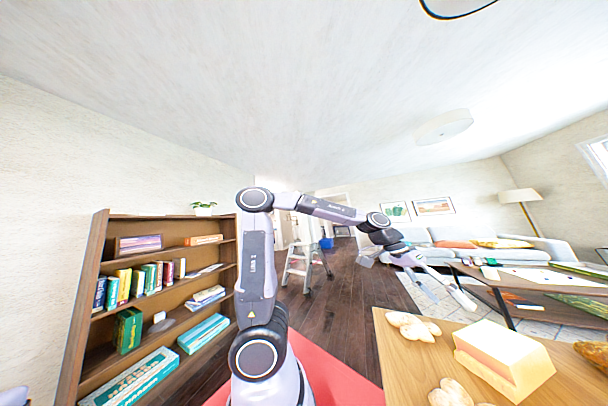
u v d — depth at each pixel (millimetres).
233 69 707
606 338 789
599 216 1452
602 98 1134
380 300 1321
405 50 686
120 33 549
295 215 7144
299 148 1519
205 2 491
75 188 754
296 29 579
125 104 847
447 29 620
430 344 320
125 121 972
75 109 812
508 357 240
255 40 603
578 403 208
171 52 620
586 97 1108
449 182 2477
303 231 3263
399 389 243
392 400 229
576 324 785
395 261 256
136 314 703
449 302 1206
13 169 625
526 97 1056
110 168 882
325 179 2766
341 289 1585
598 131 1340
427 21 588
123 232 858
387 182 2932
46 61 616
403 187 2787
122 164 933
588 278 902
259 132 1203
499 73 846
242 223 255
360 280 1771
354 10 540
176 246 1054
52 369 606
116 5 482
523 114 1255
